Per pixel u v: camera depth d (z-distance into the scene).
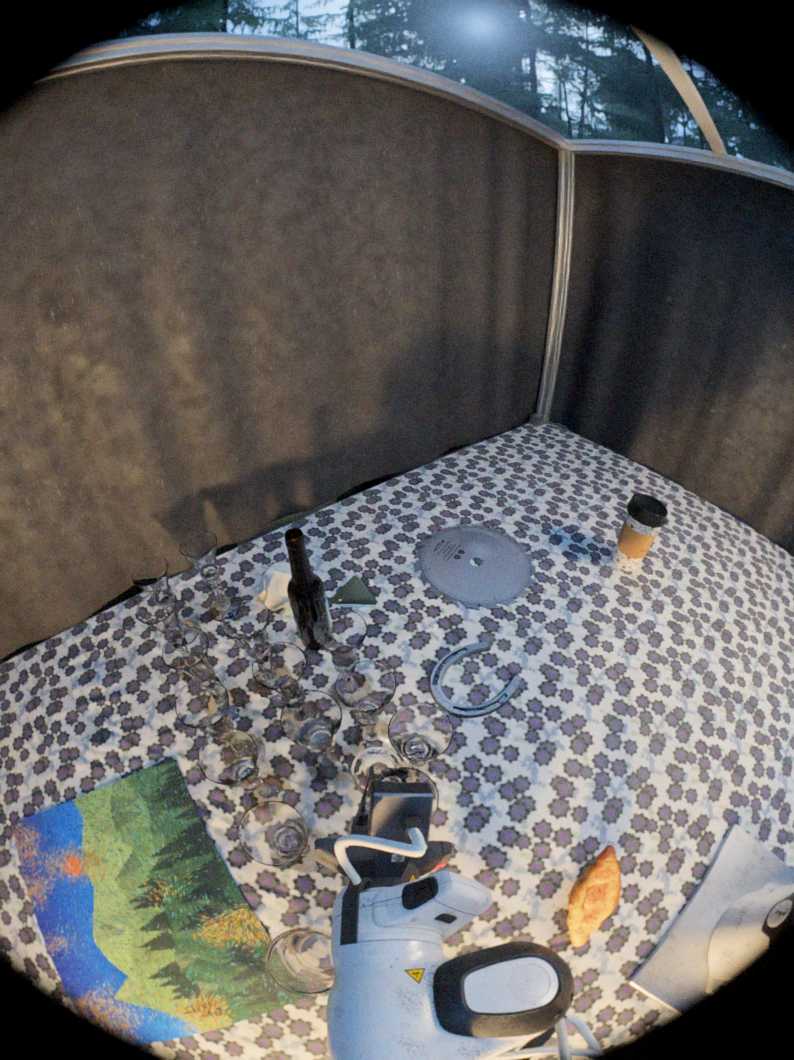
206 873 0.337
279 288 0.605
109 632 0.637
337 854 0.226
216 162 0.409
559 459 1.101
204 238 0.478
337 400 0.828
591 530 0.839
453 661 0.592
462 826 0.398
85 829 0.349
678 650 0.566
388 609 0.686
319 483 0.902
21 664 0.554
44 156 0.234
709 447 0.871
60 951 0.184
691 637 0.583
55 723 0.474
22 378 0.413
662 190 0.605
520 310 0.994
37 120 0.182
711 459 0.877
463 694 0.551
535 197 0.803
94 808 0.378
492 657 0.599
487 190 0.711
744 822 0.301
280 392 0.728
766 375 0.641
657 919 0.241
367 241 0.652
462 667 0.588
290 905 0.318
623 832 0.354
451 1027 0.104
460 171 0.648
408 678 0.578
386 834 0.219
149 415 0.582
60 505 0.550
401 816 0.222
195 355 0.578
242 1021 0.179
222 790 0.433
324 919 0.306
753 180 0.379
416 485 0.995
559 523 0.862
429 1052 0.087
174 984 0.203
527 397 1.255
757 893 0.192
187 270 0.488
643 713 0.488
